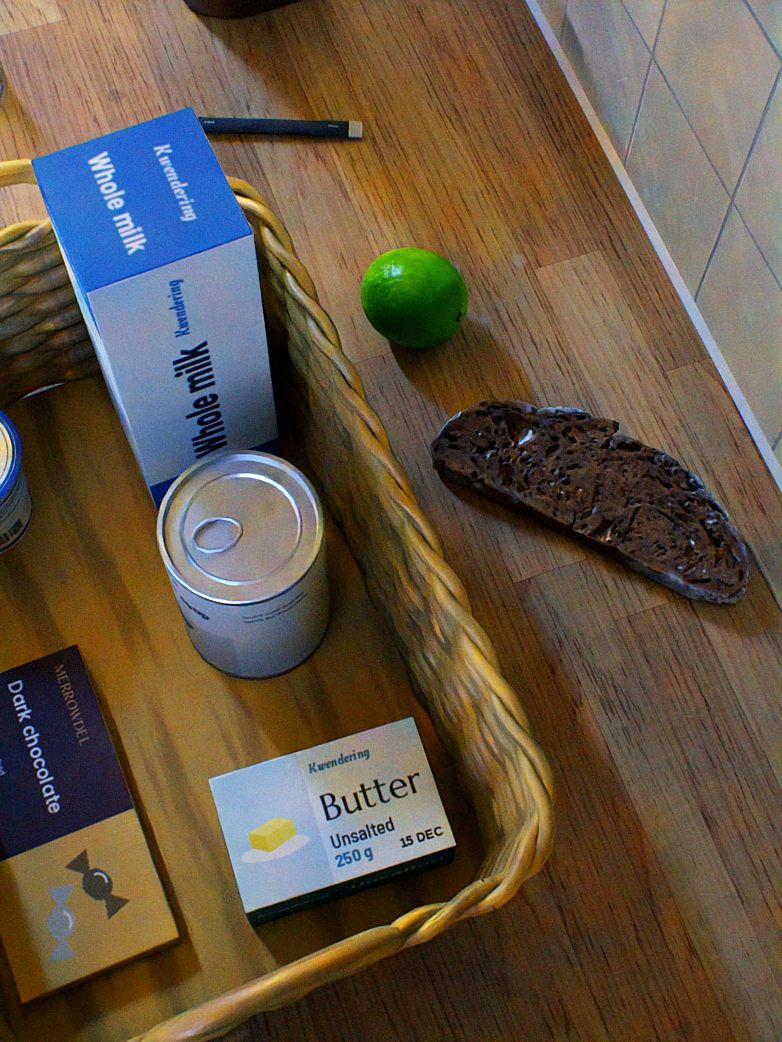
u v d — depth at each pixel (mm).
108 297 585
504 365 813
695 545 755
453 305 780
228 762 712
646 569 751
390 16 918
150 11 918
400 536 665
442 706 682
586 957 681
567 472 770
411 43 909
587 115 884
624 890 694
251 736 718
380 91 893
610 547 755
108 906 672
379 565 716
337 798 665
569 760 720
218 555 643
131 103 888
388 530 673
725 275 773
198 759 713
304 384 740
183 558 642
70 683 716
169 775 709
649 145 817
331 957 516
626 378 810
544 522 768
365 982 676
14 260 707
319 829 659
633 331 823
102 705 724
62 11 918
